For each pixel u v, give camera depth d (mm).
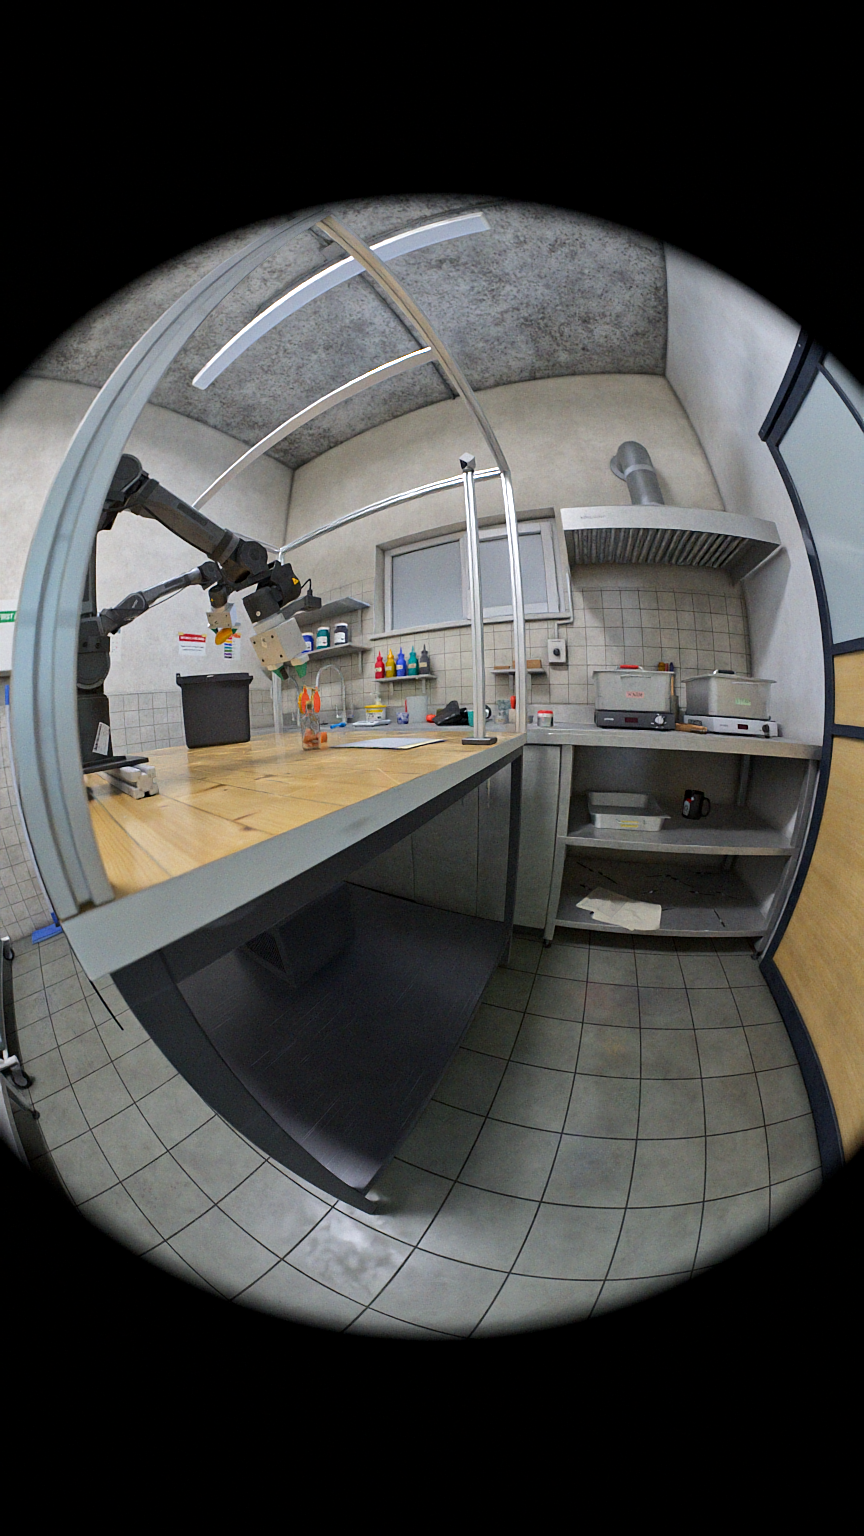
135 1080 382
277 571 481
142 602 540
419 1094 449
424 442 1587
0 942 403
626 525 852
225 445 1413
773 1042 402
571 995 908
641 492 994
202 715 831
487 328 734
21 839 734
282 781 330
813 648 598
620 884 1332
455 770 434
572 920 1124
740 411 399
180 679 766
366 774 360
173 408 861
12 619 539
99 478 51
